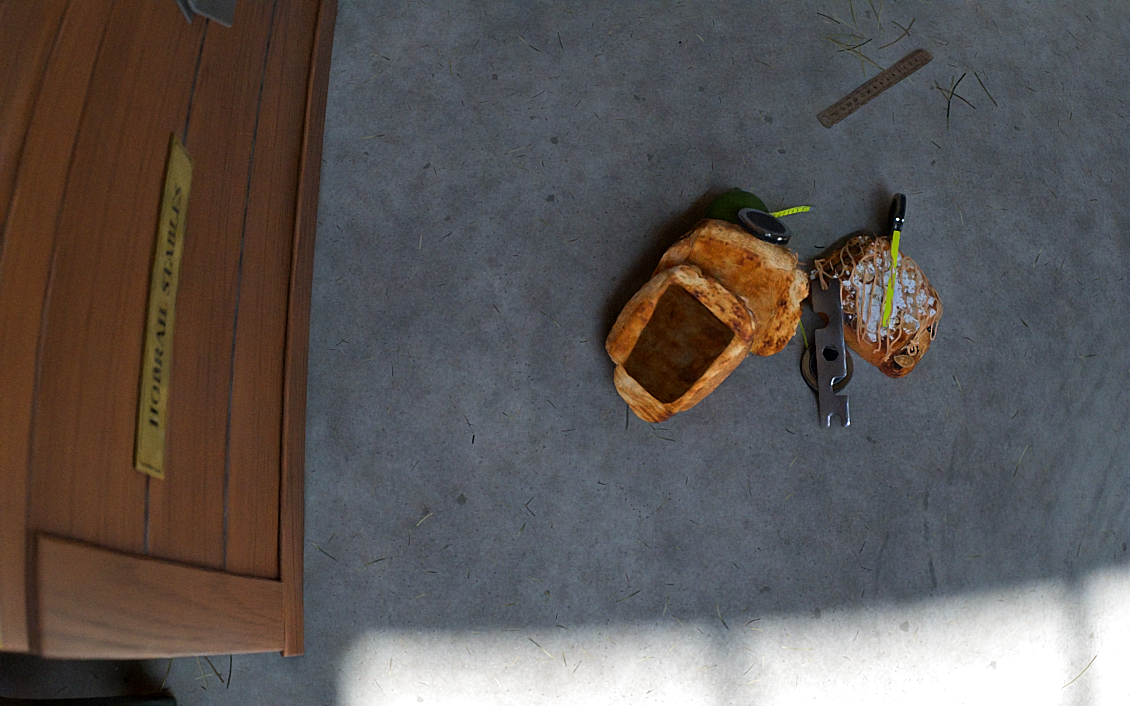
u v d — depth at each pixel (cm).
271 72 68.9
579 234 83.9
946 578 74.2
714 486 77.1
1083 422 77.9
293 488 71.0
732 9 91.3
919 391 79.1
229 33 58.8
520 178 85.7
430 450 78.4
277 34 70.1
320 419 79.3
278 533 68.1
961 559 74.6
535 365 80.4
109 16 40.4
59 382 36.7
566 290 82.4
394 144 87.0
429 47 90.3
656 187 85.2
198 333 54.2
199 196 54.5
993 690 71.0
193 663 73.0
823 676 72.2
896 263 78.5
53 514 35.2
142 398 45.2
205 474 54.2
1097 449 77.1
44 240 35.4
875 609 73.7
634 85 88.5
